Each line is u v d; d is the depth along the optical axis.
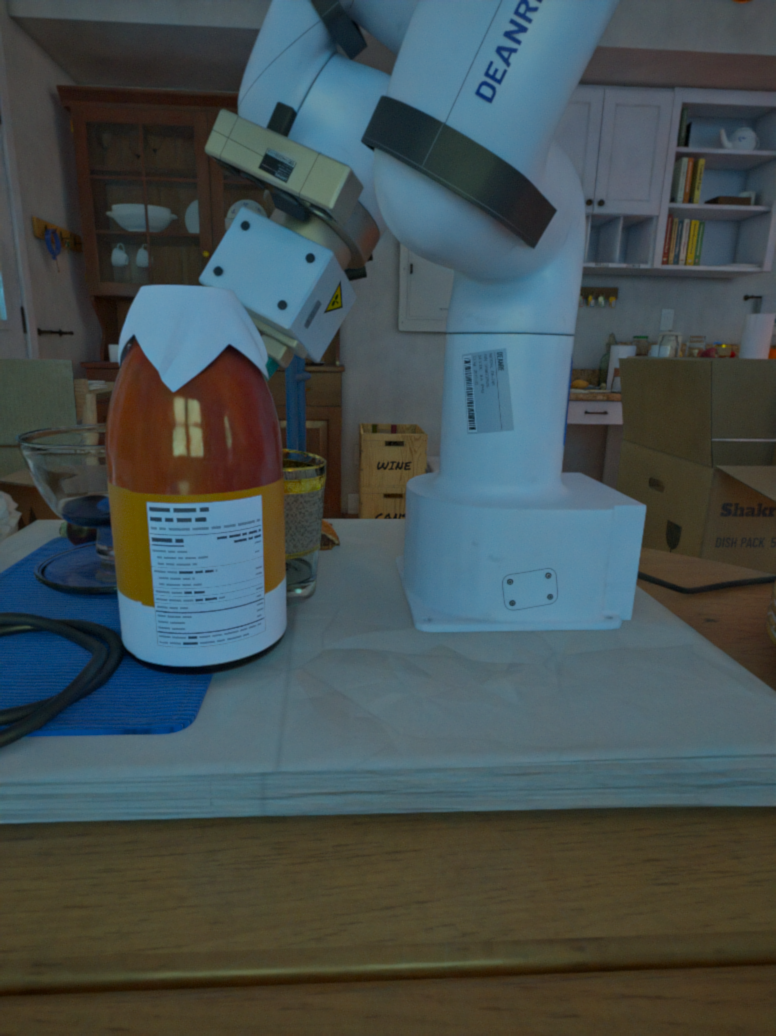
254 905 0.213
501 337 0.358
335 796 0.252
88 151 2.857
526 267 0.347
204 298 0.283
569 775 0.258
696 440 1.383
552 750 0.264
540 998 0.185
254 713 0.287
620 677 0.325
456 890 0.221
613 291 3.461
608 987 0.188
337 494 3.235
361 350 3.481
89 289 3.002
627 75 2.848
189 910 0.211
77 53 2.743
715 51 2.612
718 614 0.462
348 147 0.379
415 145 0.259
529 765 0.259
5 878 0.222
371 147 0.303
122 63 2.831
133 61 2.809
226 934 0.203
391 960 0.197
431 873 0.228
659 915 0.213
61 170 2.903
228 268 0.393
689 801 0.257
